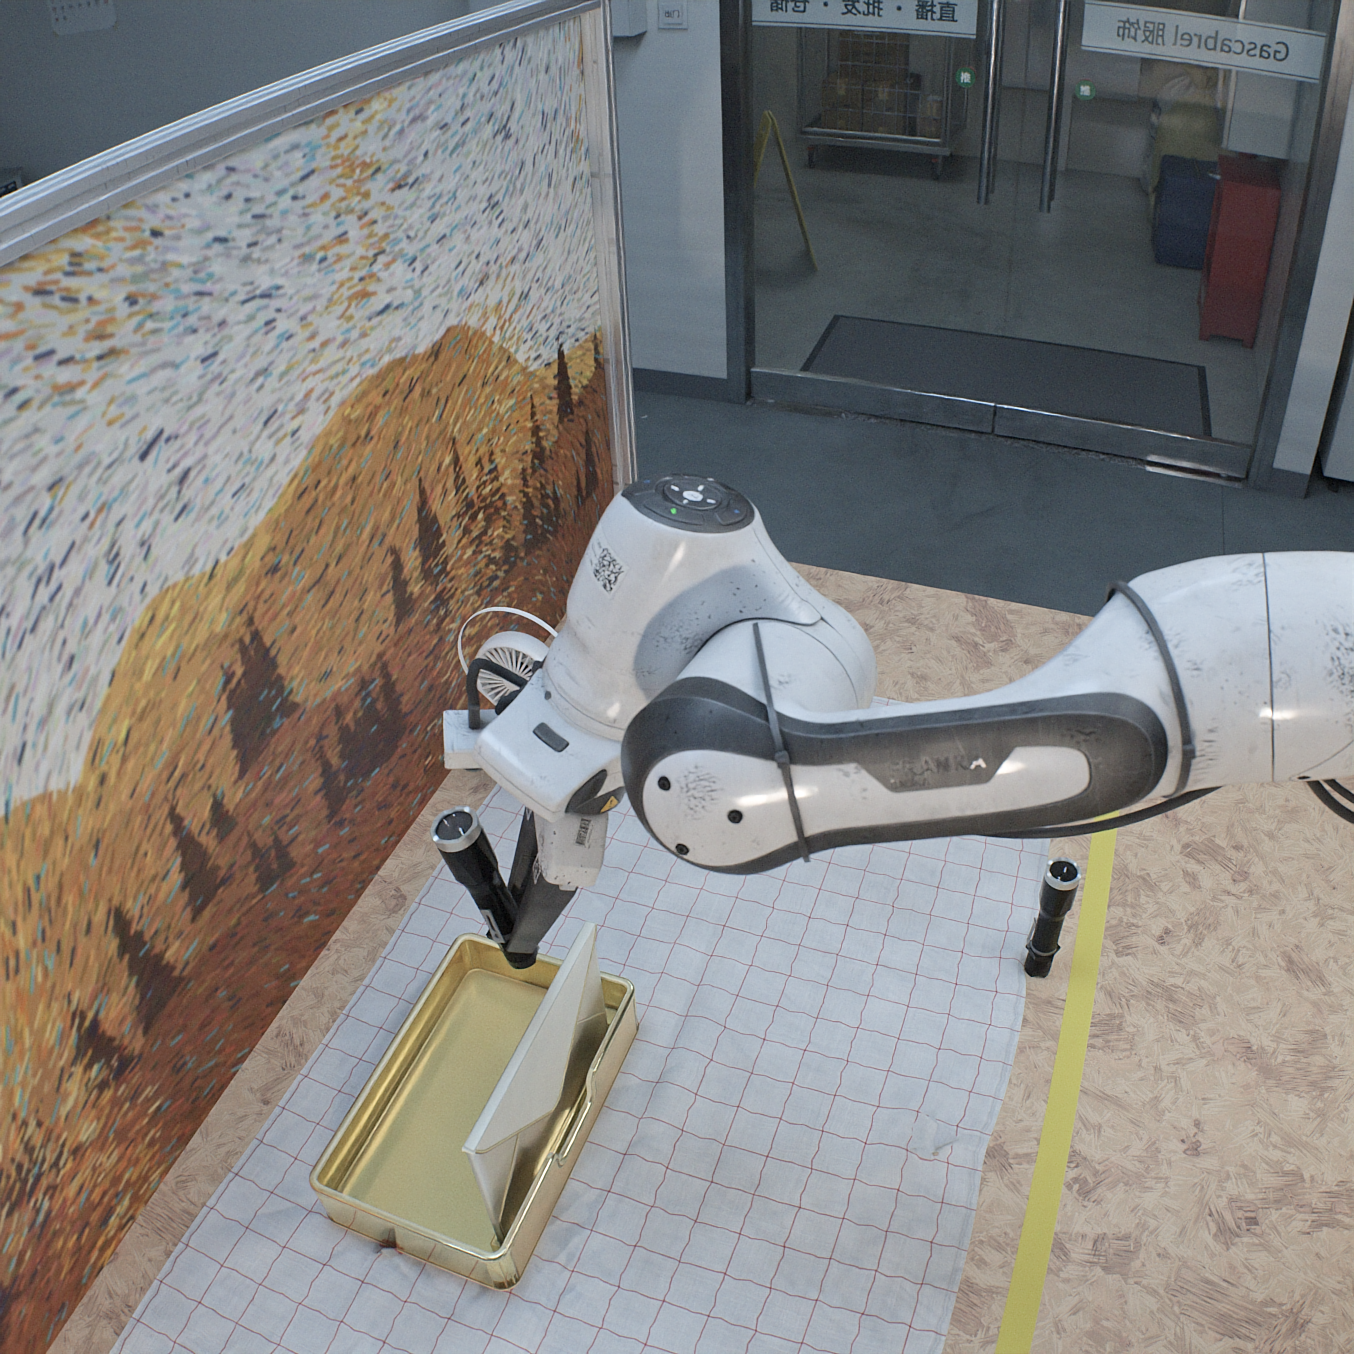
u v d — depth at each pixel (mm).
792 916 1188
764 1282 883
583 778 651
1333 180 2653
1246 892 1178
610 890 1224
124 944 874
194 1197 941
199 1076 991
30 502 714
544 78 1252
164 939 922
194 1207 933
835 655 617
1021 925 1163
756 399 3719
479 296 1227
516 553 1436
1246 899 1171
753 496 3244
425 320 1137
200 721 928
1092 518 3115
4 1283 767
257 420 926
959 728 511
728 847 556
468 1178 956
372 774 1206
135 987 893
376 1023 1094
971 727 510
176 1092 960
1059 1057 1038
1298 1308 821
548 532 1512
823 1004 1101
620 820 1304
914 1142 976
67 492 745
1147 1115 982
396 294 1079
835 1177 956
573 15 1220
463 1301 873
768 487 3280
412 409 1149
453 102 1093
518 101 1210
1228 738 505
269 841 1049
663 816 559
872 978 1122
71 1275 842
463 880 777
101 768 823
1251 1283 844
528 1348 842
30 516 717
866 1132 989
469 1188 948
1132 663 505
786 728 537
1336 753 493
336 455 1043
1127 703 496
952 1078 1028
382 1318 859
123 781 849
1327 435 3185
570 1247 912
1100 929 1154
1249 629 497
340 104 887
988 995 1098
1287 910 1154
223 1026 1018
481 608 1375
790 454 3428
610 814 1311
